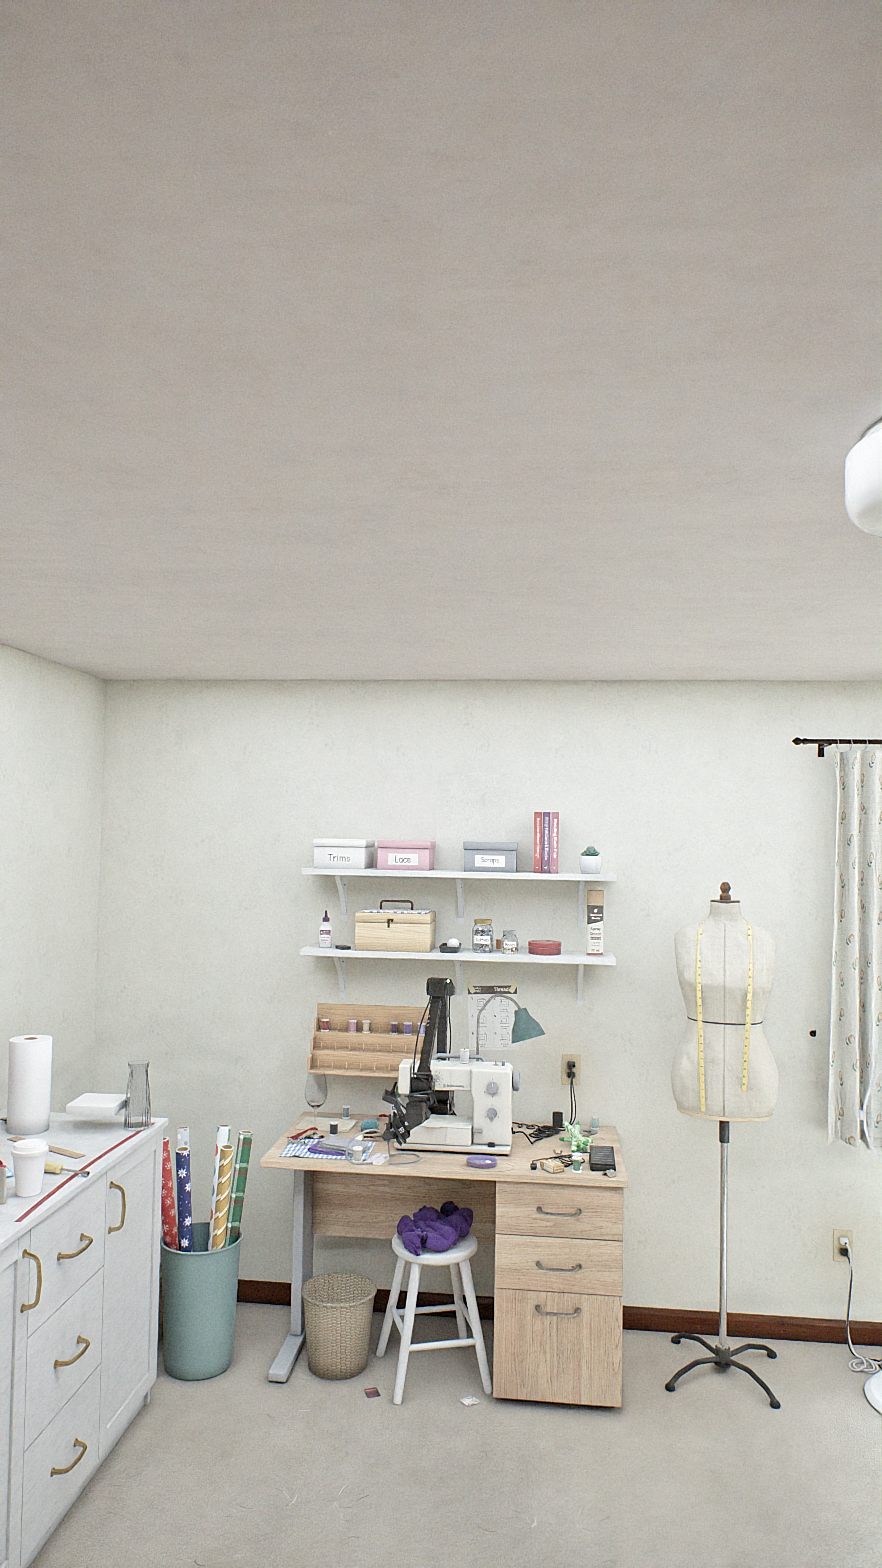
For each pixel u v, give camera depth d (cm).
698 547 210.6
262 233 102.0
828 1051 378.4
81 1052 398.7
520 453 160.2
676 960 357.9
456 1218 346.5
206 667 379.9
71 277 110.7
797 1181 377.3
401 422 148.9
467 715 399.8
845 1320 372.5
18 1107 310.0
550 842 393.7
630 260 105.7
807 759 384.6
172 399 142.1
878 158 88.9
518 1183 329.7
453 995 394.9
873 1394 333.0
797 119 84.3
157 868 410.6
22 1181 257.8
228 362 130.5
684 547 210.8
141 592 259.9
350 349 126.5
